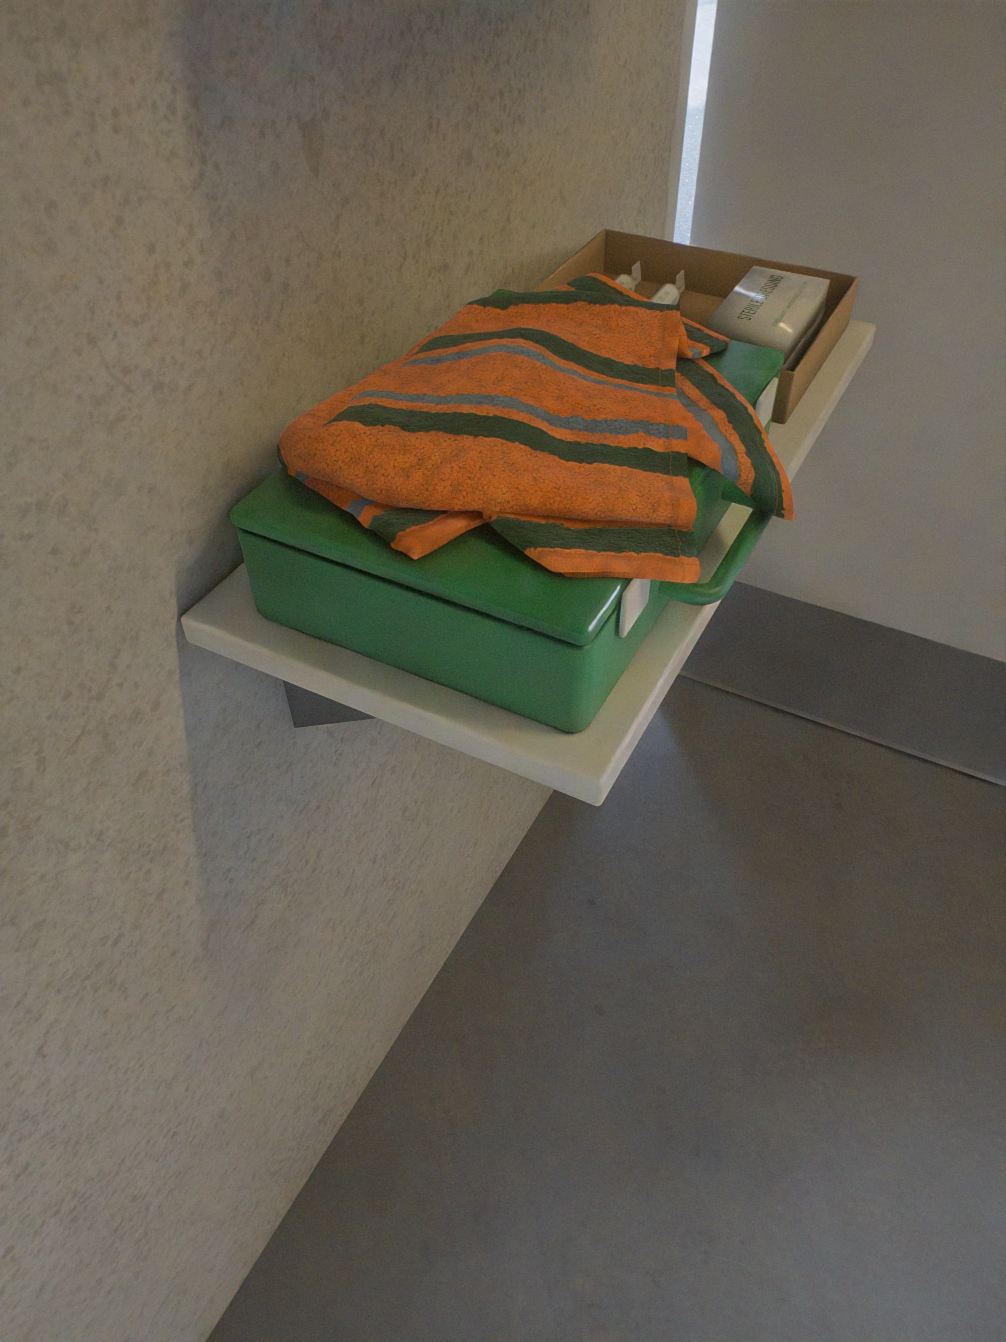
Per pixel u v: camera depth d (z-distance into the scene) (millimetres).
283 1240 1031
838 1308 986
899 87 959
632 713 529
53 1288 709
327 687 557
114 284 475
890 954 1248
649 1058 1158
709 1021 1189
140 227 478
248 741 698
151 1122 751
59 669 522
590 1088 1135
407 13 601
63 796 555
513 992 1216
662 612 585
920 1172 1072
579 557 492
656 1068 1150
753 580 1399
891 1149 1088
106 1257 758
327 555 516
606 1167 1076
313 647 566
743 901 1302
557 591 483
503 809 1256
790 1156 1083
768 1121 1108
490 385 545
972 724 1378
